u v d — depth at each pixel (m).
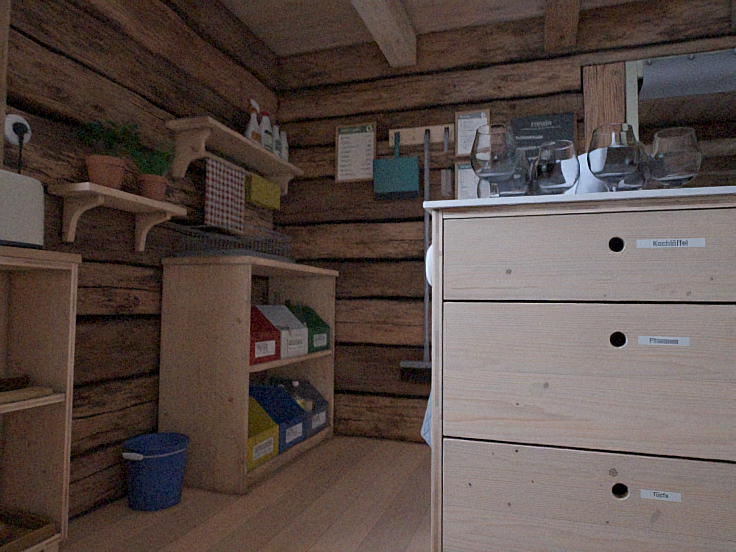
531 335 0.911
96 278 1.798
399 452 2.518
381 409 2.754
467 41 2.719
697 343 0.831
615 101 2.474
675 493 0.828
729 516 0.803
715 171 5.009
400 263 2.770
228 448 1.962
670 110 3.853
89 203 1.630
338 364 2.847
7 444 1.452
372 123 2.843
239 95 2.675
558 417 0.889
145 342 2.028
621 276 0.871
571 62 2.556
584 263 0.890
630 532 0.845
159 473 1.775
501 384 0.922
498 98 2.669
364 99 2.891
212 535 1.596
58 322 1.419
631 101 2.443
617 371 0.865
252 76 2.819
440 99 2.752
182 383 2.043
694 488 0.820
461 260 0.957
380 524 1.691
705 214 0.838
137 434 1.984
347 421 2.806
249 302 1.985
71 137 1.714
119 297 1.898
